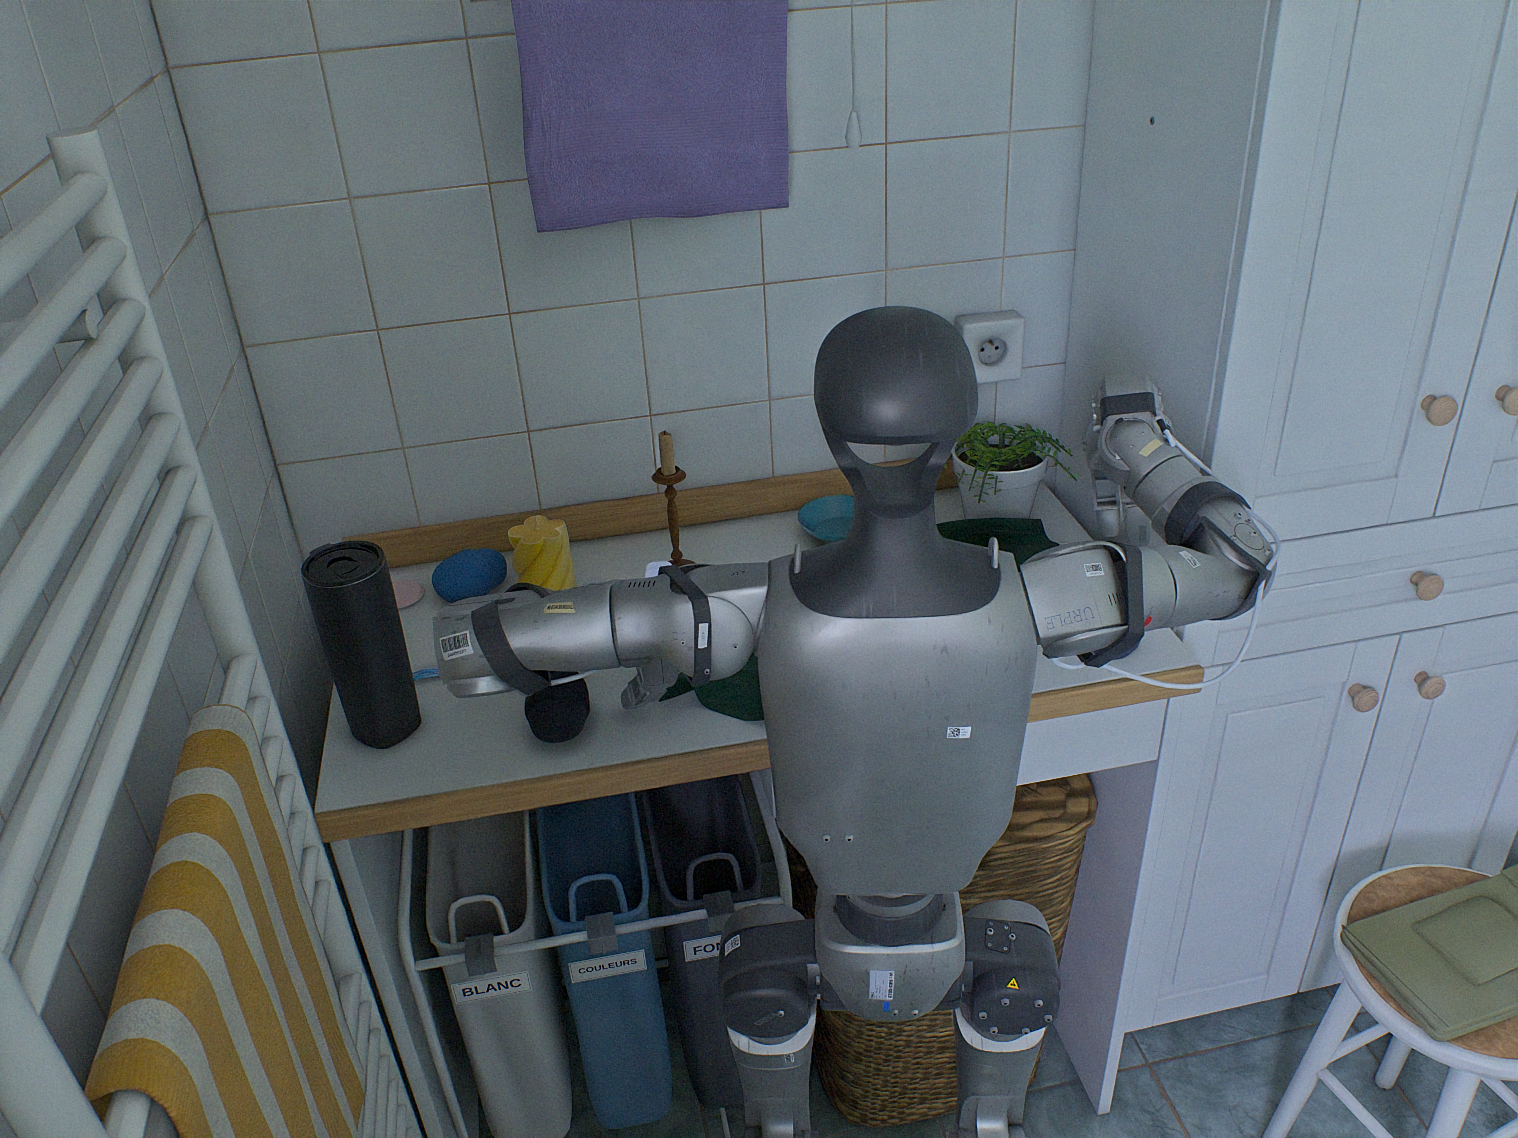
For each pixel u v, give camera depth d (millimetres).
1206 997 1756
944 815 958
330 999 1006
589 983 1459
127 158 1056
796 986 1127
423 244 1362
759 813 1903
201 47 1216
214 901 752
